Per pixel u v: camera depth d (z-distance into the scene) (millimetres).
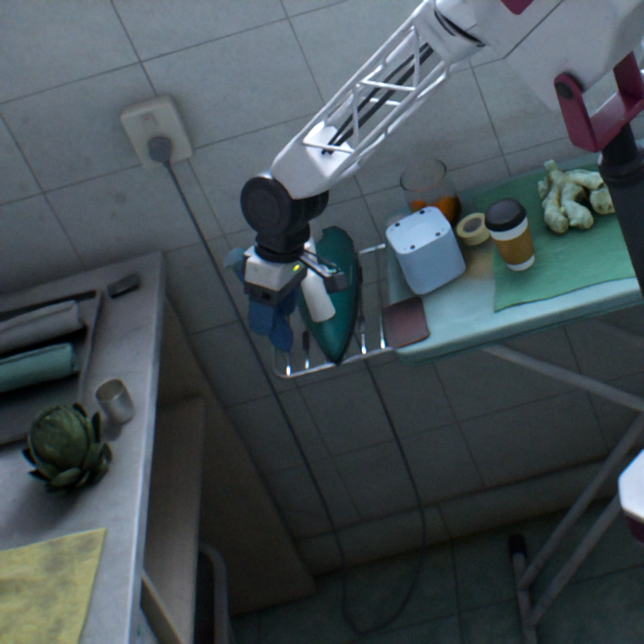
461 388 3344
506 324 2722
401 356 2743
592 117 2056
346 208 3094
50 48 2873
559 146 3056
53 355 2833
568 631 3295
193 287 3164
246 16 2869
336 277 2449
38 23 2846
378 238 3135
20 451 2749
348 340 2816
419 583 3487
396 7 2881
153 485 3076
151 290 2978
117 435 2714
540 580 3407
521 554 3439
